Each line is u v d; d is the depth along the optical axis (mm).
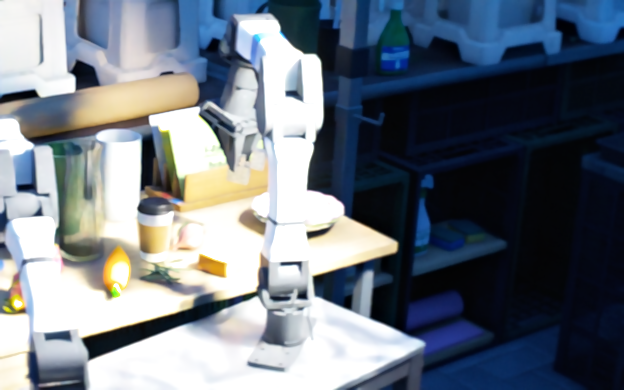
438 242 3958
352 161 3367
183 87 3211
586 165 3759
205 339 2424
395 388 2455
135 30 3332
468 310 4187
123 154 2741
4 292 2466
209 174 2853
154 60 3378
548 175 4389
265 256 2380
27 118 2983
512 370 3980
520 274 4439
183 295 2481
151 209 2566
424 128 3822
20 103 2999
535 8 4173
